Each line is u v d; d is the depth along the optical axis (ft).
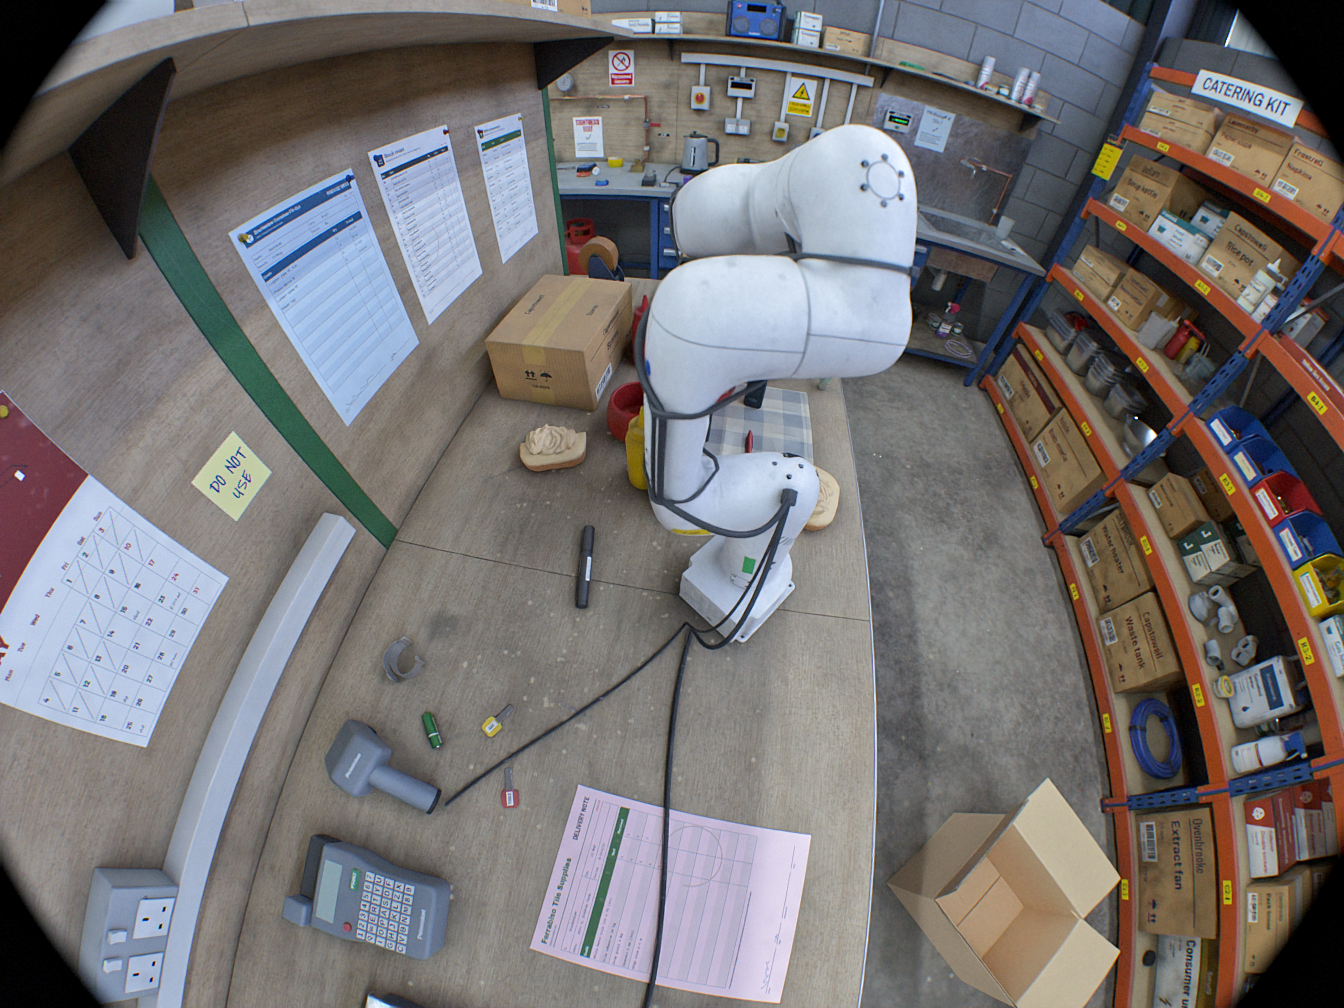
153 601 0.861
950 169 6.285
